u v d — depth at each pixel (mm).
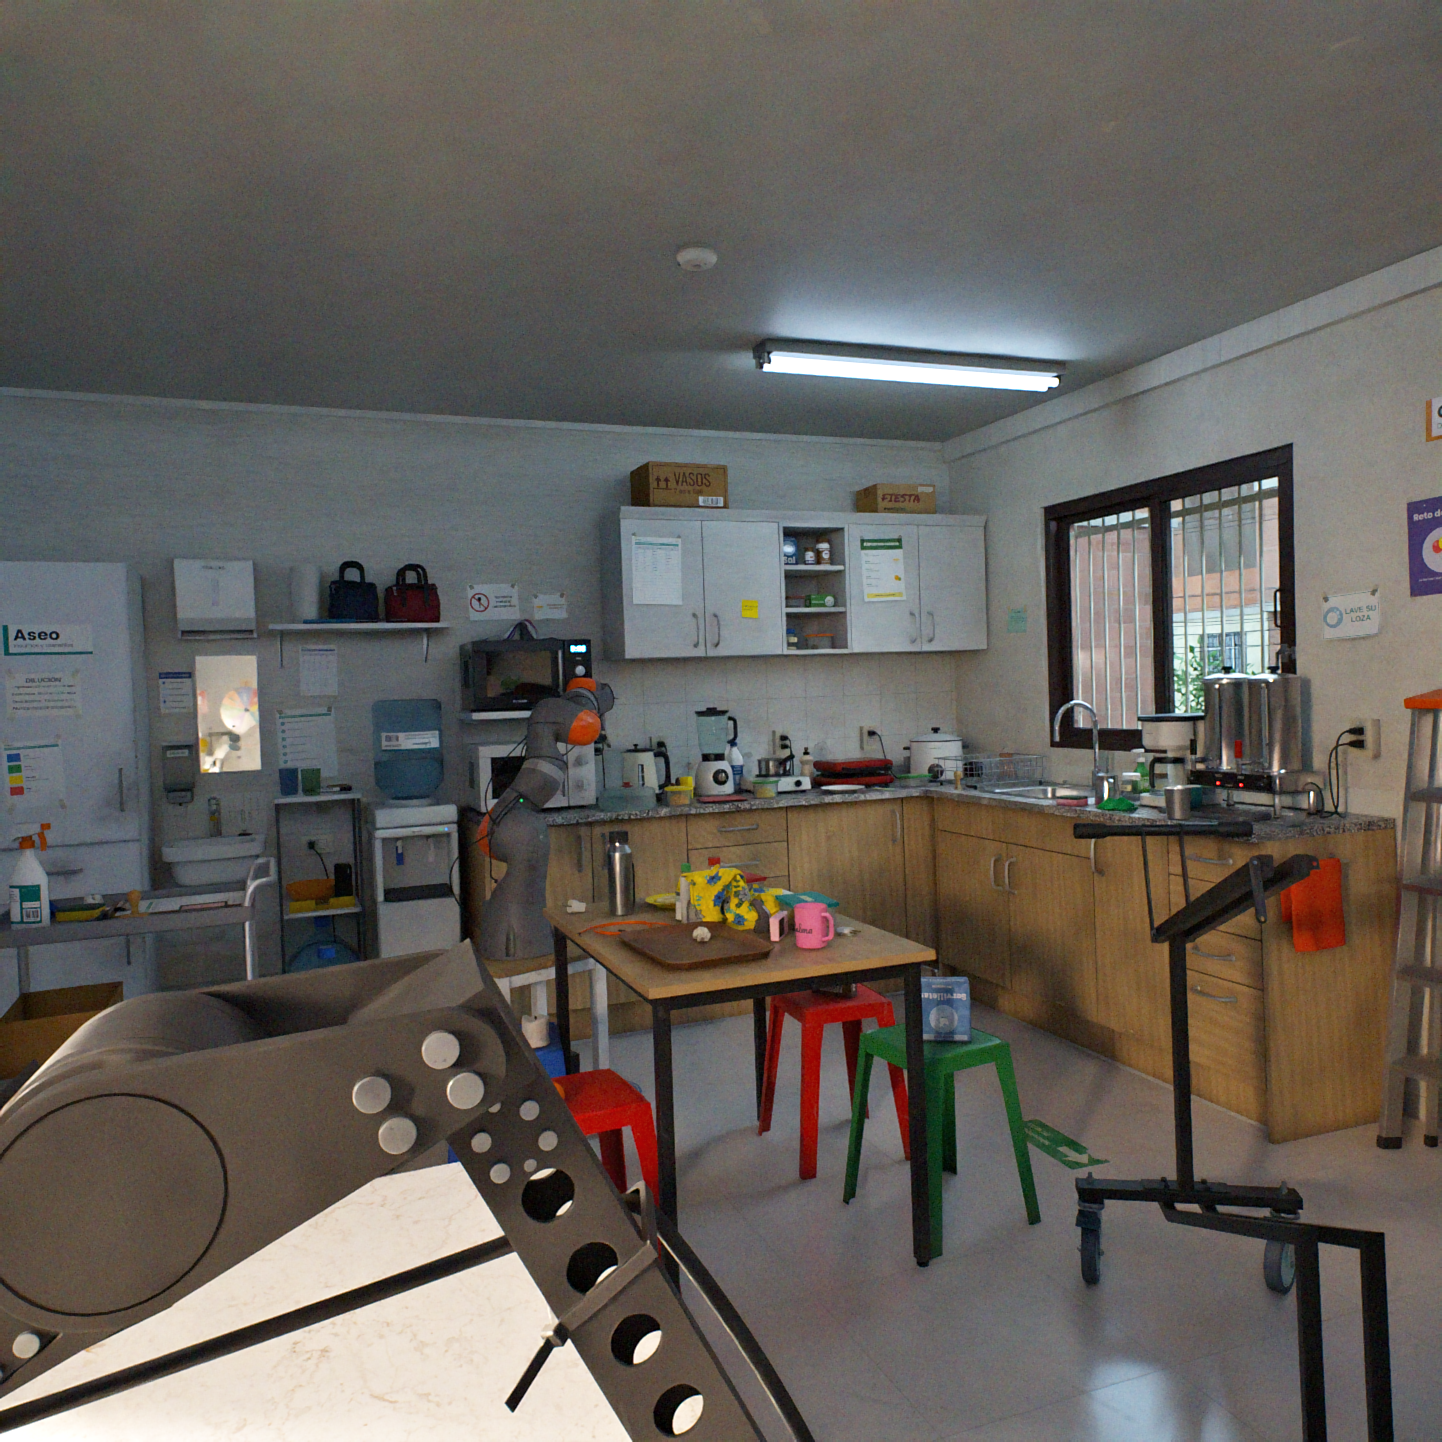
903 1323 2429
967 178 2658
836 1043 4294
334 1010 369
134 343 3663
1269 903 3263
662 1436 350
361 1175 299
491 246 2953
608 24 2002
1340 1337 2348
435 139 2387
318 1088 296
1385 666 3467
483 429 4753
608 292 3316
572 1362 1000
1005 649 5220
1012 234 3001
